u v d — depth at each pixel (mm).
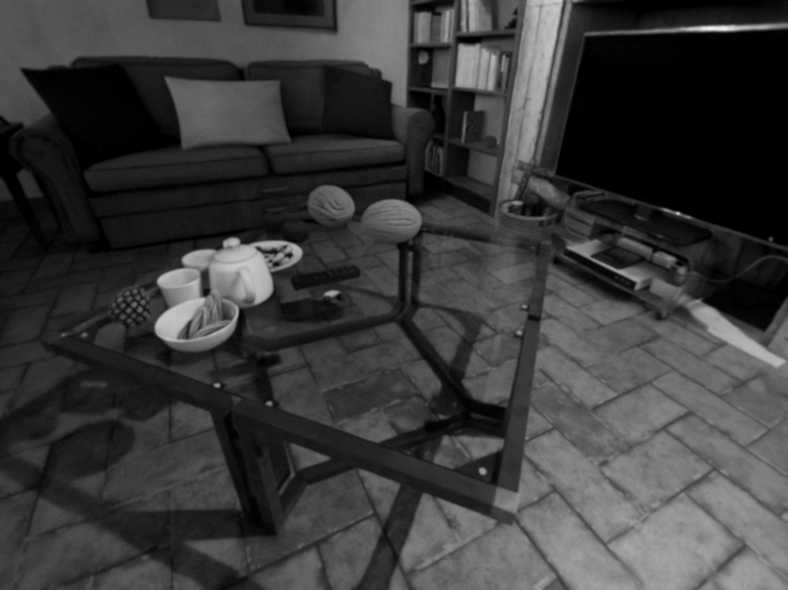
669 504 903
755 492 932
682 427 1093
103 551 800
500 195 2401
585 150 1740
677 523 866
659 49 1391
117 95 1909
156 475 945
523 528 853
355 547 814
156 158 1931
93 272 1806
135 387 1192
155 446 1015
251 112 2171
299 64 2381
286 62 2364
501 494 529
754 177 1234
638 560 801
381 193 2481
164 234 2026
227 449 723
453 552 809
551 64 1916
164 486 922
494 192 2428
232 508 880
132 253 1982
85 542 814
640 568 789
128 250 2012
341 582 759
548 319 1537
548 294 1700
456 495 535
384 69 2940
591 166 1731
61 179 1744
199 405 682
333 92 2374
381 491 920
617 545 825
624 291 1733
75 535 825
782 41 1110
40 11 2033
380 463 567
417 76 3034
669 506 899
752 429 1092
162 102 2110
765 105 1173
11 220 2340
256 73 2274
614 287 1761
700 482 952
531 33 1961
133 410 1115
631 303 1647
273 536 830
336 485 931
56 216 2198
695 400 1182
